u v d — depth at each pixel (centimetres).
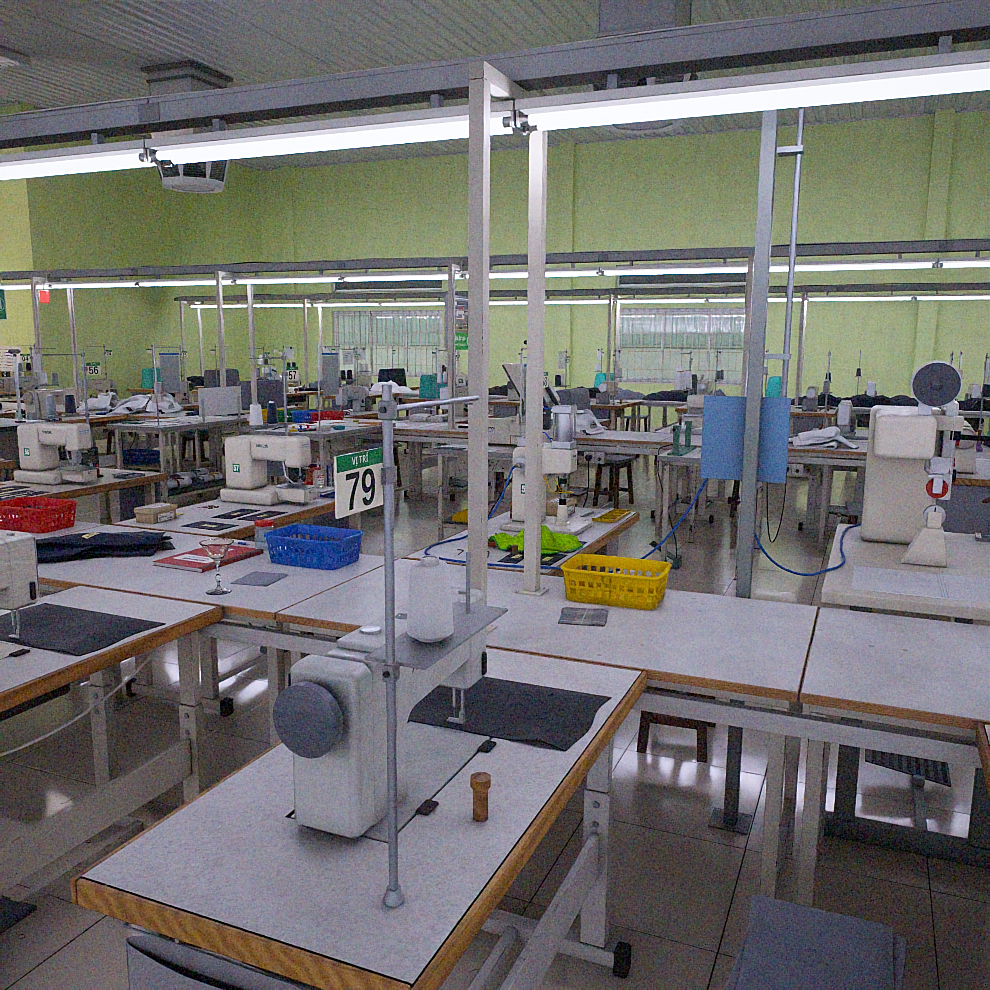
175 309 1556.2
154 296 1509.2
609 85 217.8
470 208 213.1
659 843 268.6
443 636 120.8
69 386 1363.9
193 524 361.6
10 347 1299.0
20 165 294.3
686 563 612.3
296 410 849.0
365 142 250.0
